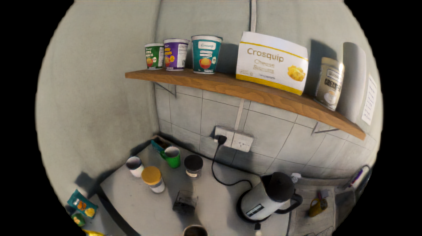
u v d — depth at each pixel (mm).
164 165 513
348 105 113
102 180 297
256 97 179
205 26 348
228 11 288
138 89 487
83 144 223
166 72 288
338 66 105
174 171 490
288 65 198
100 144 316
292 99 155
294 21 202
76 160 169
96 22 138
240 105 409
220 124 483
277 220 235
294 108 154
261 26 270
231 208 333
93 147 276
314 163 330
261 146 435
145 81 515
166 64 318
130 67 401
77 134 195
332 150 261
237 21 295
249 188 423
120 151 434
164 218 258
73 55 112
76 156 174
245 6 254
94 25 138
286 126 356
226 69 389
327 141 273
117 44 290
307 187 343
